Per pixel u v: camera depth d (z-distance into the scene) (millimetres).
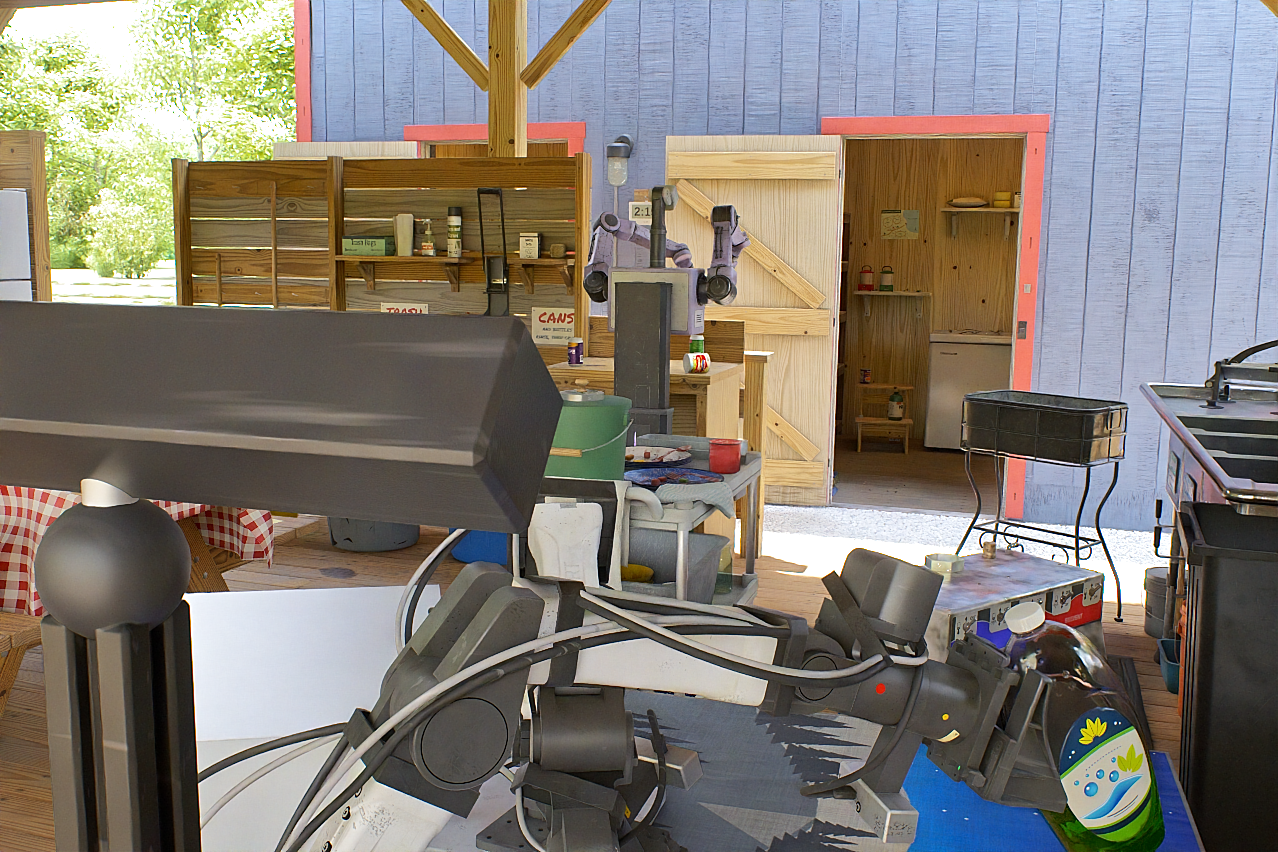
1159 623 4434
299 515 6267
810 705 828
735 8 6486
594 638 720
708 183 6519
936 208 8884
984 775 875
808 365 6542
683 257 4822
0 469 224
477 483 186
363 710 771
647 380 4344
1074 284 6131
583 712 931
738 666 710
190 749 236
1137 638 4449
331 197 5809
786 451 6634
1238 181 5828
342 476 194
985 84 6137
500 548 5310
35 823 2902
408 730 692
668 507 2609
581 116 6842
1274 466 3356
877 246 9057
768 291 6532
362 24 7198
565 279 5497
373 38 7187
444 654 763
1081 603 2186
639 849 1005
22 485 229
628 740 937
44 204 6615
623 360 4365
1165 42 5847
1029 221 6141
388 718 756
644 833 1036
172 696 230
